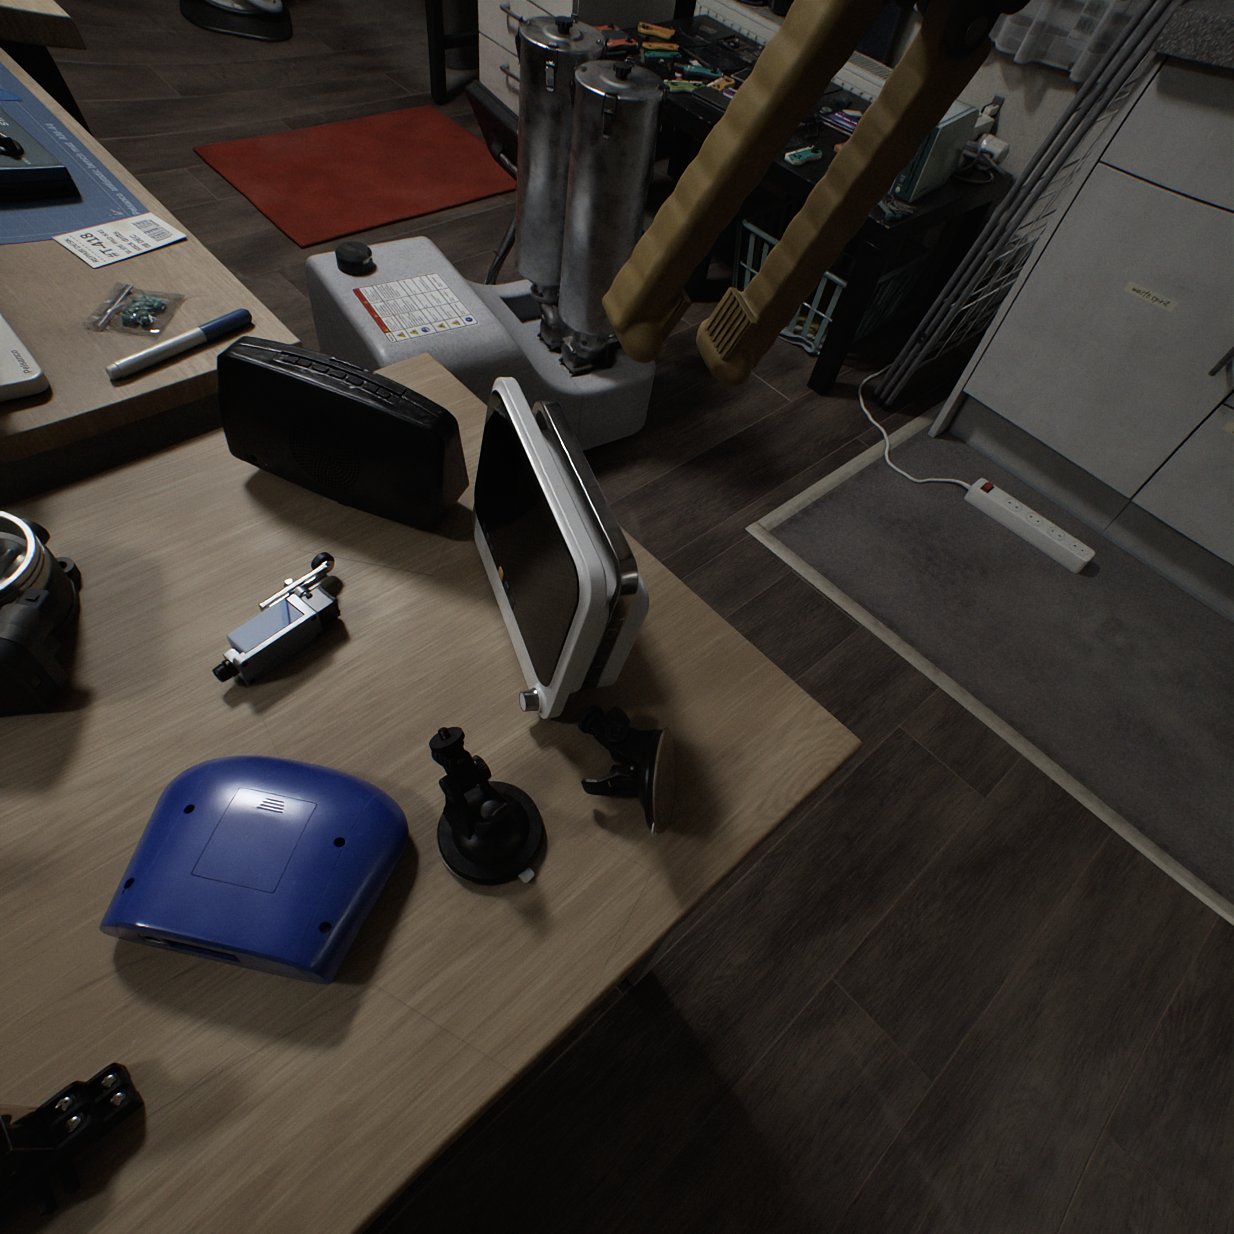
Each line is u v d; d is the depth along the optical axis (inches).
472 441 29.29
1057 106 79.73
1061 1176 43.84
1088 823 57.05
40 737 20.46
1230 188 56.42
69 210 31.39
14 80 35.68
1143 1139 45.59
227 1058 16.91
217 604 23.57
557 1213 39.57
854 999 47.60
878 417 82.44
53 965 17.53
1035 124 81.55
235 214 88.16
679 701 23.76
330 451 24.42
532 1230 39.06
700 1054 44.69
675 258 15.93
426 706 22.49
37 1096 16.29
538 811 20.71
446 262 62.78
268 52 112.47
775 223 104.36
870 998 47.77
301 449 24.84
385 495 24.86
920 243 89.79
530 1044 17.85
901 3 13.02
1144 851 56.23
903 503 74.97
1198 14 53.63
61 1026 16.92
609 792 20.97
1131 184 59.56
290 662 22.75
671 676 24.27
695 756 22.72
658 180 107.02
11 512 24.51
